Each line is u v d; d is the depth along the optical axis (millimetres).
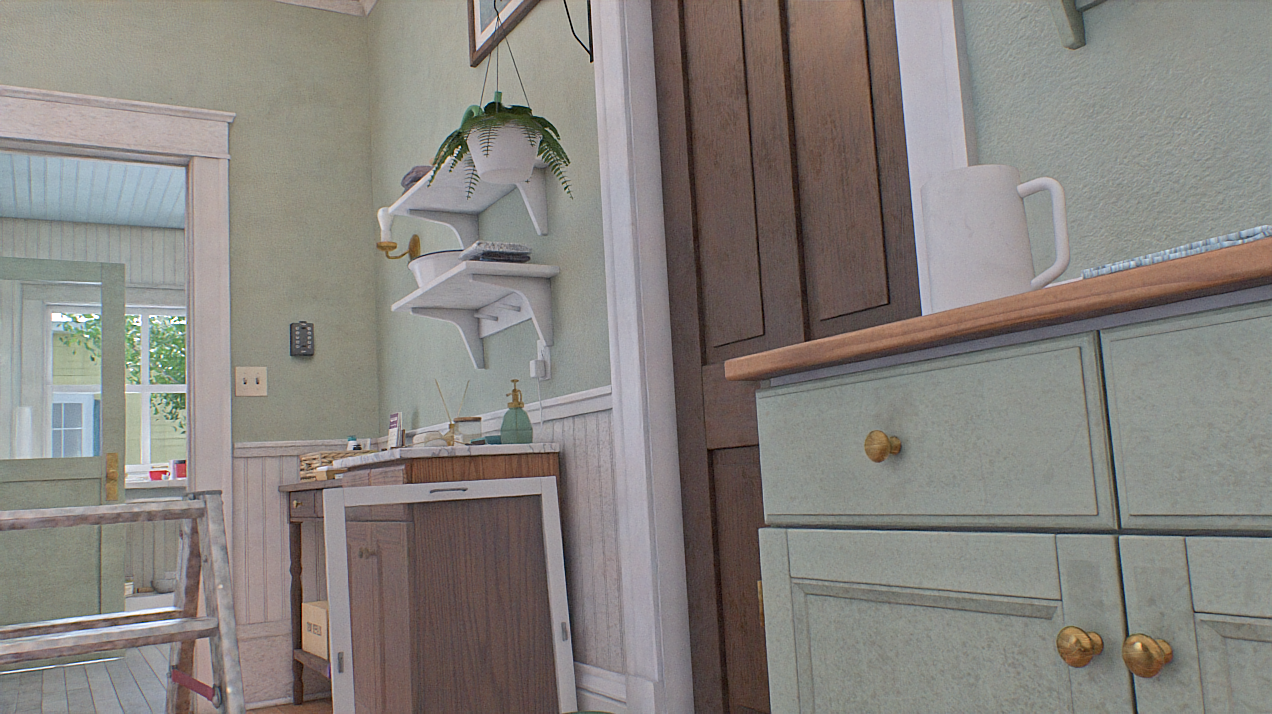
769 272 2007
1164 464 700
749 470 2072
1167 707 697
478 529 2468
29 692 4347
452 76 3407
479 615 2419
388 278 4030
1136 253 1259
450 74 3424
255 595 3815
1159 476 703
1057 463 774
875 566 943
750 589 2066
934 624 890
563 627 2496
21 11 3679
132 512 1949
